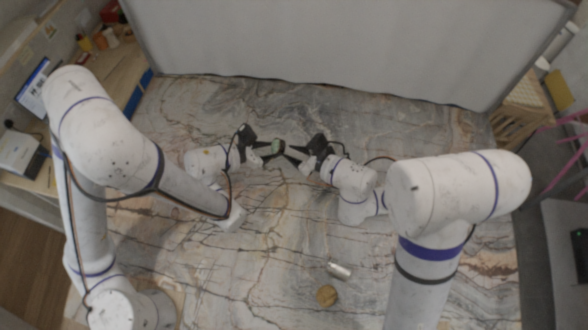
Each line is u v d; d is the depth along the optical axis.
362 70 1.276
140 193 0.446
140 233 1.035
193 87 1.390
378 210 0.942
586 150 2.047
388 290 0.958
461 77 1.192
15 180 1.051
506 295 0.928
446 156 0.399
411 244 0.416
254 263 1.001
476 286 0.953
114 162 0.373
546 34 0.858
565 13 0.751
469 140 1.274
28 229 1.802
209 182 0.911
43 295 1.576
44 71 0.678
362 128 1.285
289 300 0.942
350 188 0.872
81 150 0.347
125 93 1.294
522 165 0.377
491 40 0.980
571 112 2.265
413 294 0.440
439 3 0.894
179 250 1.012
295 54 1.241
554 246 1.593
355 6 0.990
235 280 0.970
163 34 1.189
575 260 1.522
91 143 0.349
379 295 0.951
